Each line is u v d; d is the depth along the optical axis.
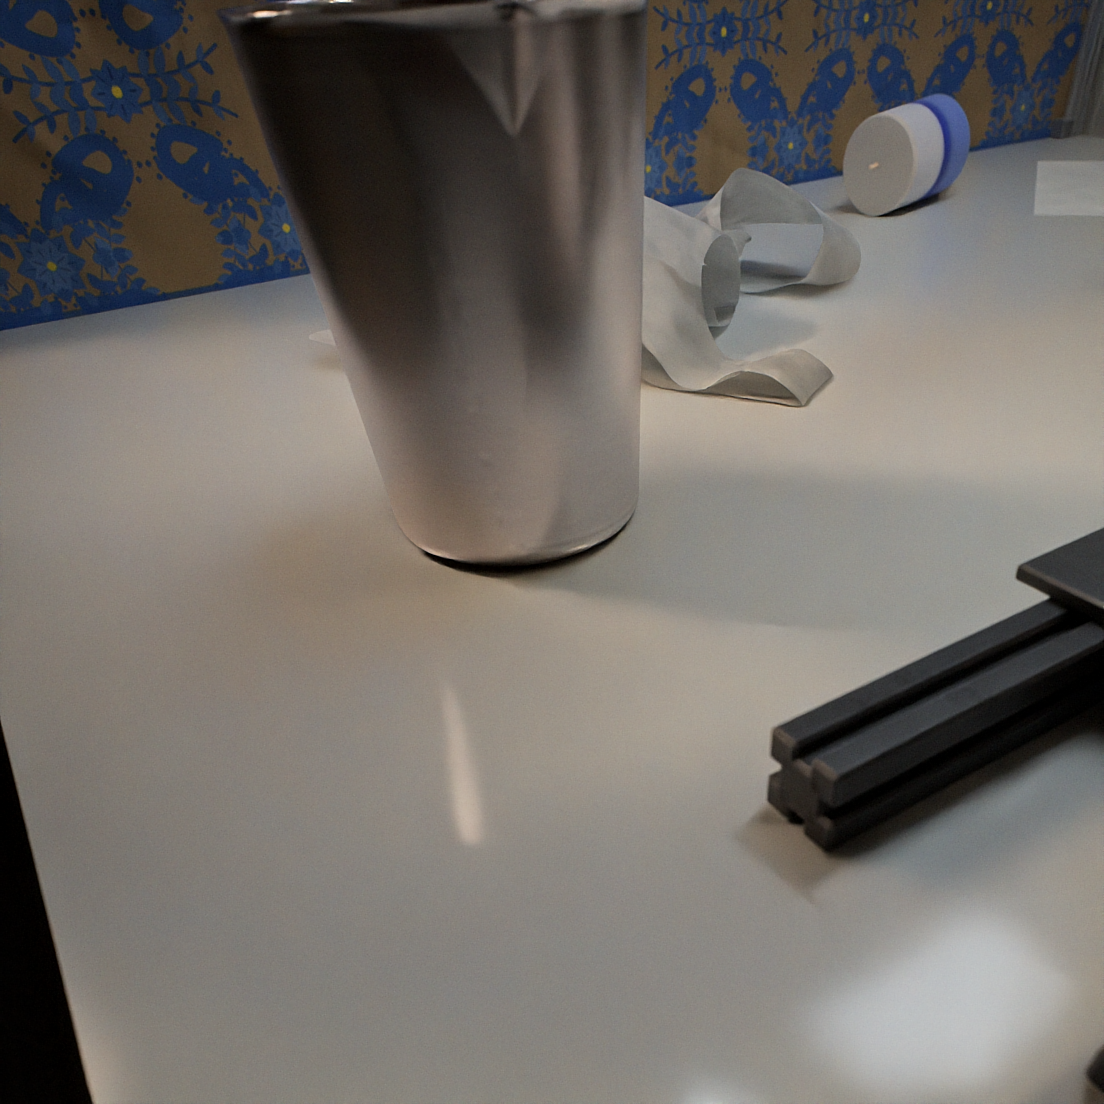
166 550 0.403
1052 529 0.388
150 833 0.272
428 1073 0.211
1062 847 0.255
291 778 0.288
